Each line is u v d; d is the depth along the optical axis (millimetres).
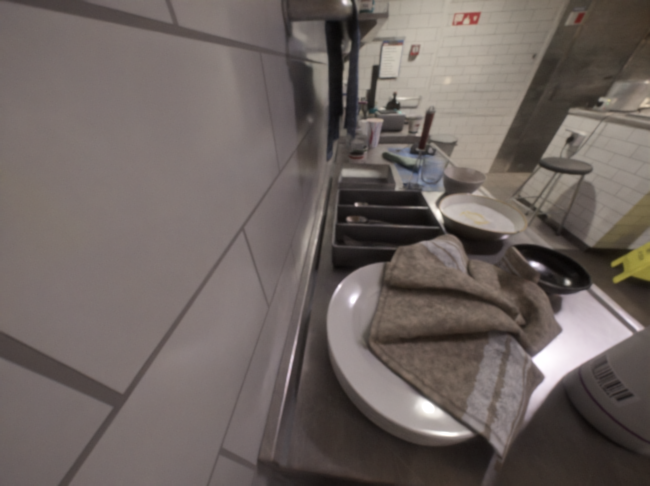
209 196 117
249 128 161
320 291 418
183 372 103
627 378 221
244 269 162
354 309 331
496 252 494
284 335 288
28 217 51
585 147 1779
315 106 474
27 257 51
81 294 62
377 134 1131
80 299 61
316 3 228
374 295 353
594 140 1718
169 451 97
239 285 155
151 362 85
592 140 1732
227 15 128
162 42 85
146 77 79
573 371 282
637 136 1470
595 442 245
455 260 408
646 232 1584
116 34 68
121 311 73
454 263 407
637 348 217
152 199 83
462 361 266
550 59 2318
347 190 641
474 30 2232
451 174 731
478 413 218
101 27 64
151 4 80
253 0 160
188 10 98
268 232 211
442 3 2139
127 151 73
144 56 78
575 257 1717
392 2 2166
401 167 929
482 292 304
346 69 2526
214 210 122
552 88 2465
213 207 121
